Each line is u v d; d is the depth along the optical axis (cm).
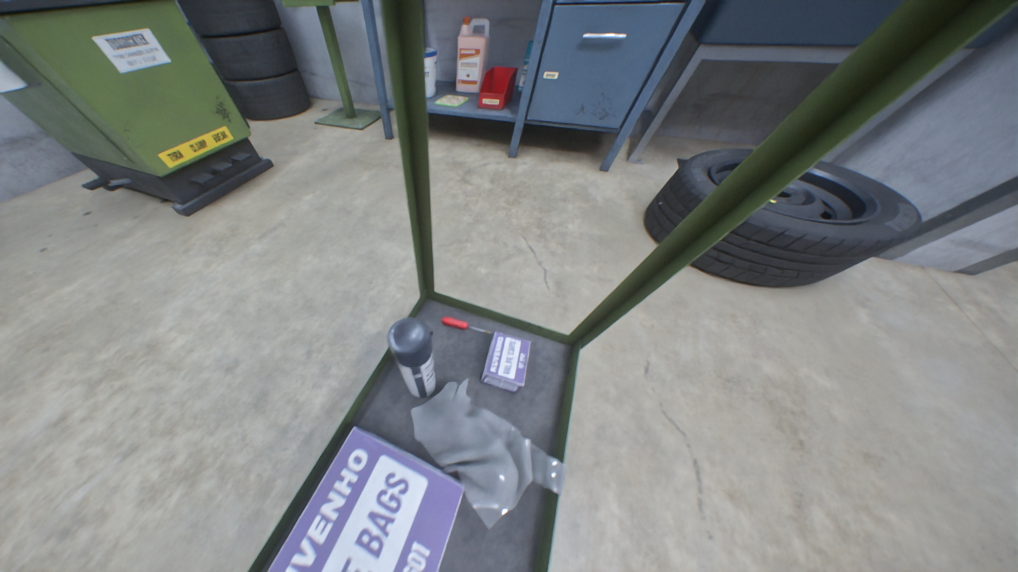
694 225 27.4
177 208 111.3
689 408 57.9
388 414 47.9
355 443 35.1
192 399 63.9
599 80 99.4
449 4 139.0
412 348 29.3
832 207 75.7
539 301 77.8
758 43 85.6
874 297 73.6
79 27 73.6
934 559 42.3
